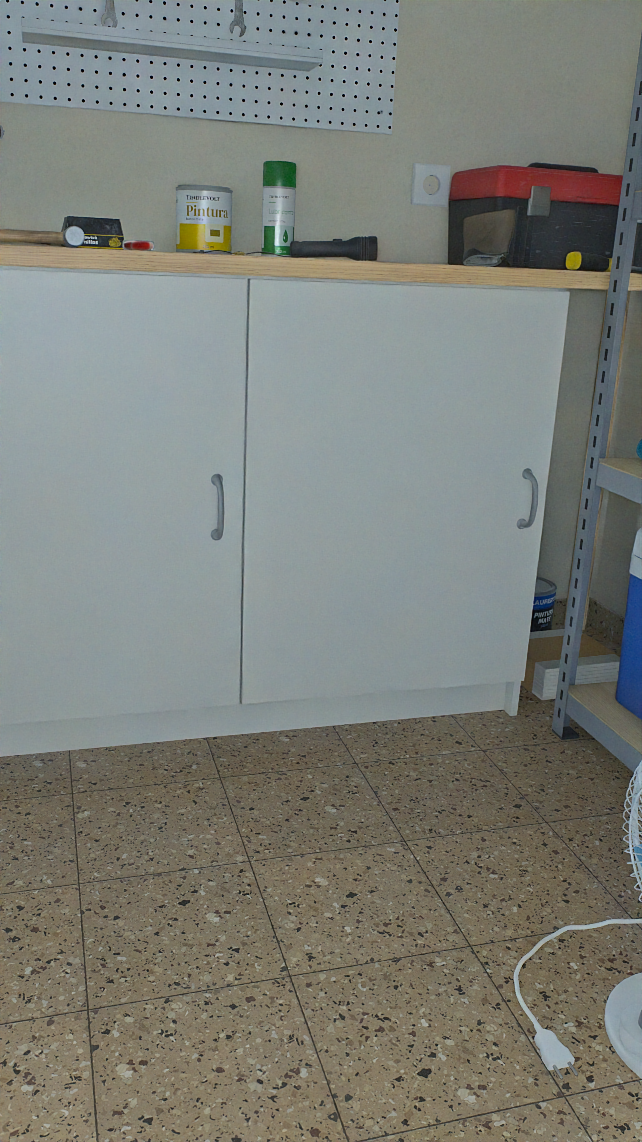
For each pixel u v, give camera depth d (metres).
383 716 1.909
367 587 1.760
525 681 2.090
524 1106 1.047
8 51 1.741
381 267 1.563
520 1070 1.093
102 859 1.438
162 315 1.514
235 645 1.723
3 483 1.525
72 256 1.430
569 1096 1.062
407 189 2.035
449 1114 1.033
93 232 1.765
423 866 1.456
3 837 1.480
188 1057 1.091
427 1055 1.108
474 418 1.716
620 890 1.421
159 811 1.568
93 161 1.853
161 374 1.542
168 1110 1.022
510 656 1.894
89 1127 0.998
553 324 1.703
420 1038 1.132
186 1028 1.131
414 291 1.615
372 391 1.648
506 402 1.724
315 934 1.299
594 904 1.387
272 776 1.689
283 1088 1.056
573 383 2.282
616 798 1.669
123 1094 1.039
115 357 1.514
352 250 1.800
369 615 1.779
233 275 1.541
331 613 1.756
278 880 1.408
